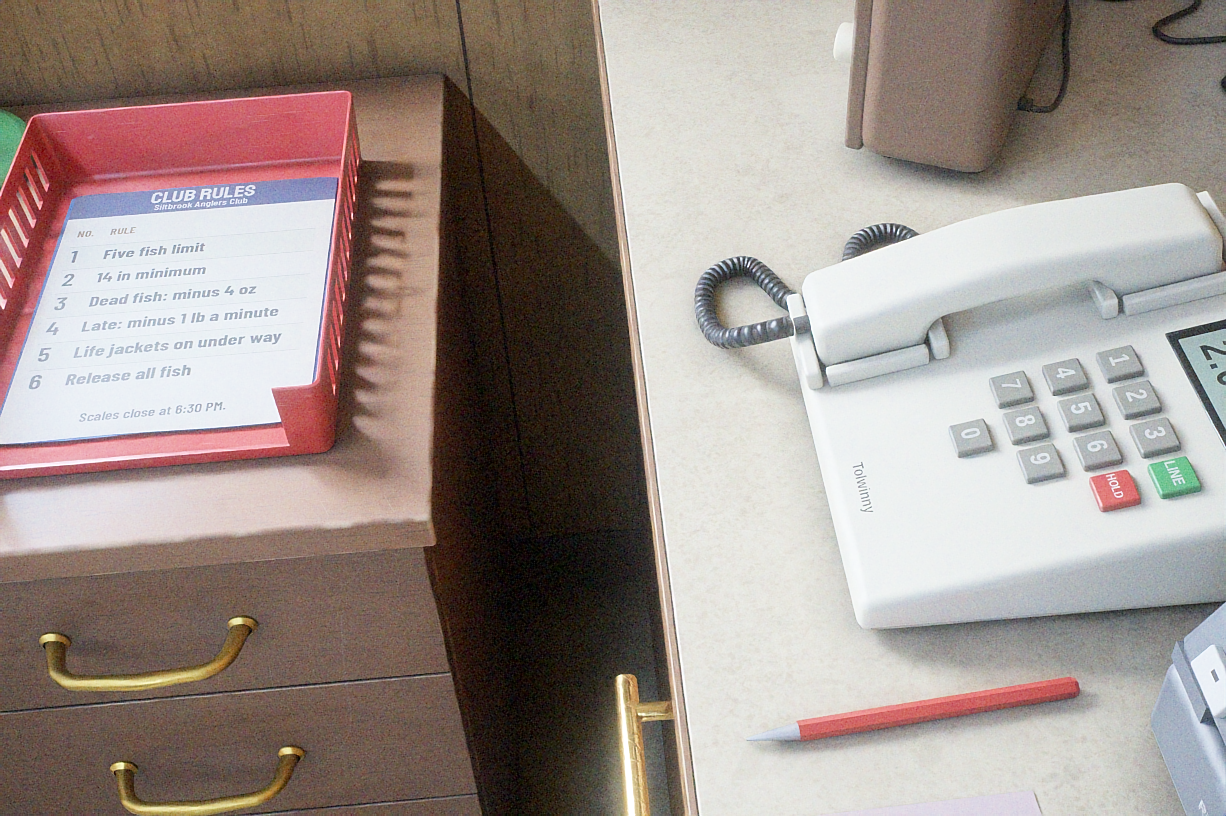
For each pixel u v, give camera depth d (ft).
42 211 3.684
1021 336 2.276
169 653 3.271
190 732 3.497
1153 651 2.019
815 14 3.324
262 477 3.032
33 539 2.940
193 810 3.474
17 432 3.134
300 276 3.475
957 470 2.124
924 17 2.587
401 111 4.024
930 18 2.583
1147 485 2.016
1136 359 2.162
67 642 3.201
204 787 3.674
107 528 2.951
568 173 4.457
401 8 4.027
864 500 2.130
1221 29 3.180
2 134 3.926
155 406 3.171
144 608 3.152
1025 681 1.994
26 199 3.596
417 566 3.114
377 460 3.050
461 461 4.017
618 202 2.845
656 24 3.331
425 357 3.278
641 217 2.804
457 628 3.551
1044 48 3.016
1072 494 2.039
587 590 5.873
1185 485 1.983
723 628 2.085
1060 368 2.188
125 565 2.967
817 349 2.311
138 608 3.150
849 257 2.626
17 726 3.429
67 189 3.809
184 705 3.417
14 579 2.974
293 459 3.065
